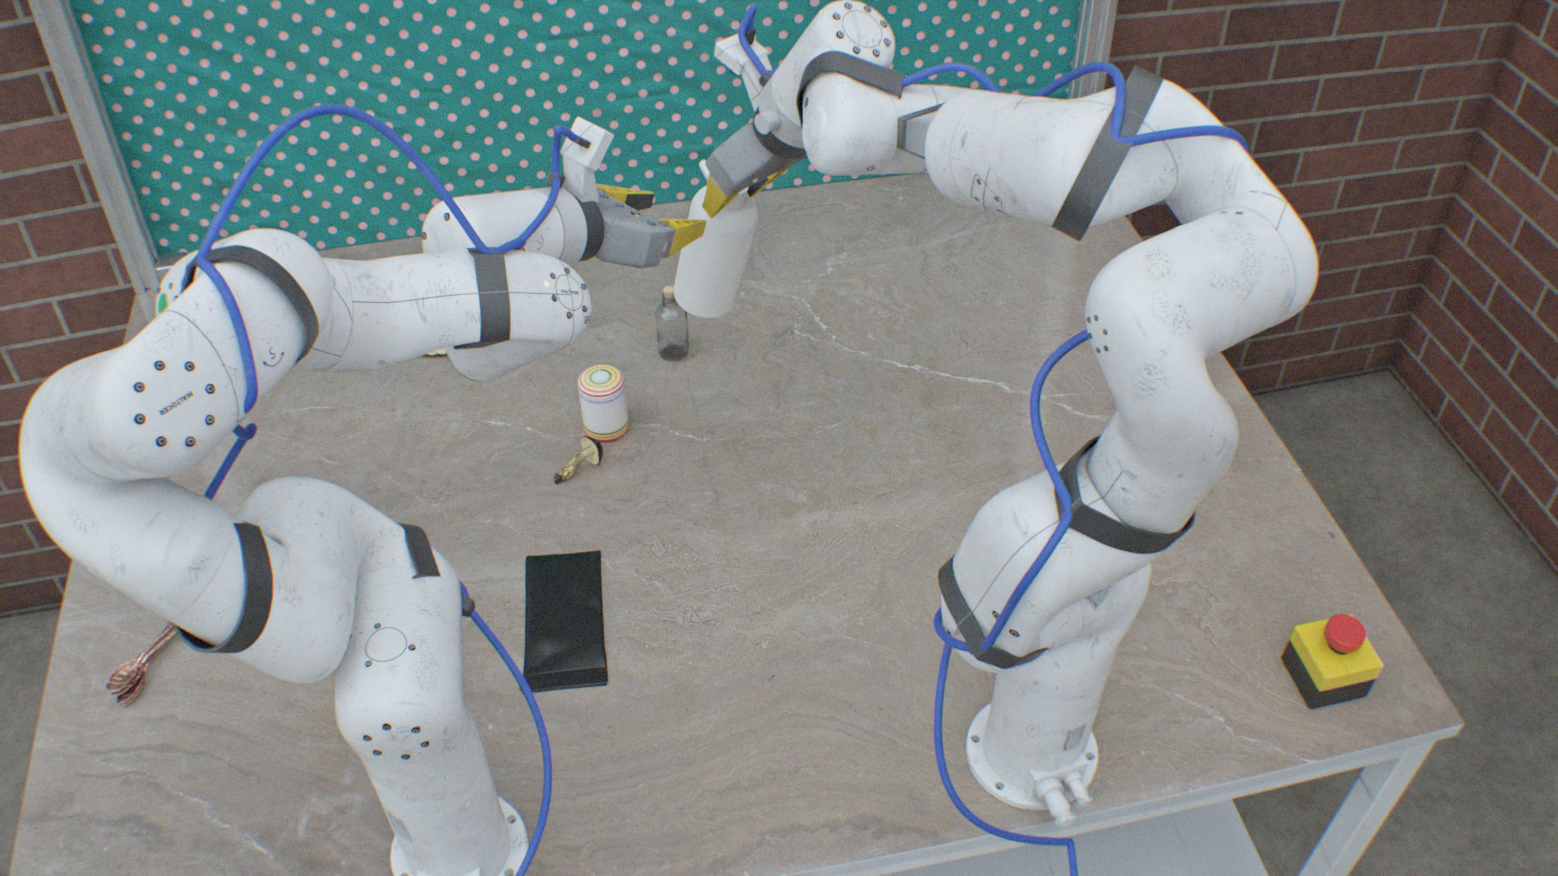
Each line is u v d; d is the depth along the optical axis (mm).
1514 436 2369
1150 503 870
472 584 1402
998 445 1532
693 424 1574
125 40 1593
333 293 923
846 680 1297
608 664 1320
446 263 975
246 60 1646
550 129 1801
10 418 2053
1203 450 805
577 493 1496
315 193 1799
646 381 1633
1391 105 2239
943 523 1446
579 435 1566
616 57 1745
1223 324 788
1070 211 833
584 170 1135
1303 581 1365
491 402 1614
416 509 1485
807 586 1387
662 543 1437
